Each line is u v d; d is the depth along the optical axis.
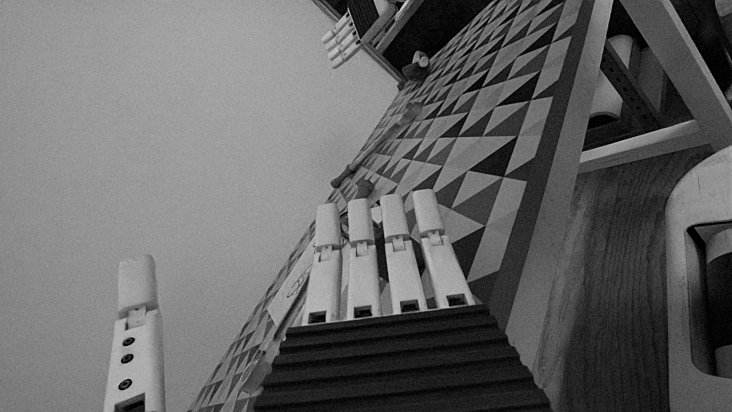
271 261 0.672
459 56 0.569
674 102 0.939
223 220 0.641
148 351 0.101
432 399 0.069
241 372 0.429
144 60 0.623
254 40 0.748
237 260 0.640
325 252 0.157
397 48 1.577
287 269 0.620
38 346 0.475
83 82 0.567
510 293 0.164
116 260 0.543
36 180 0.510
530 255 0.194
